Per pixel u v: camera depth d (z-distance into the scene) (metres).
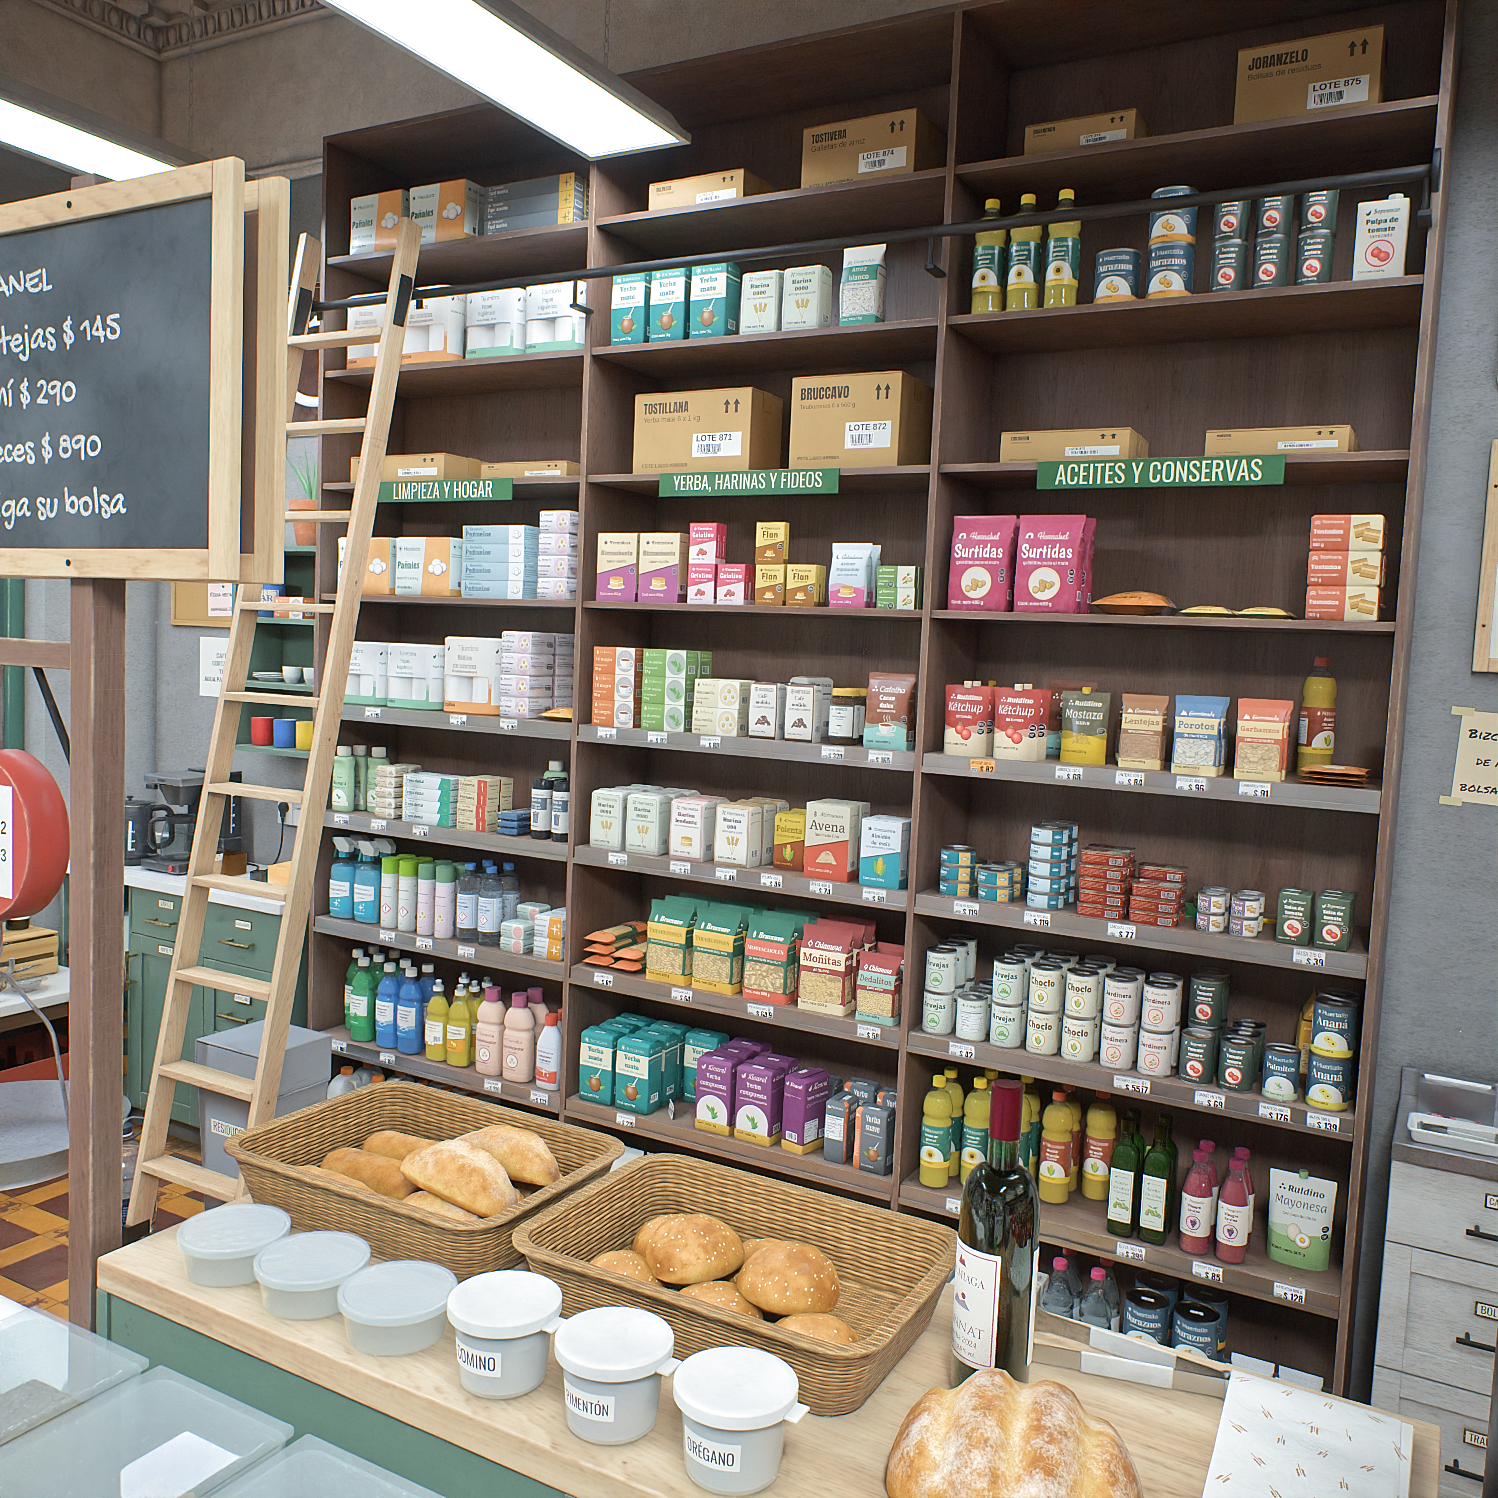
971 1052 3.067
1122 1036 2.917
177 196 1.269
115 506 1.347
